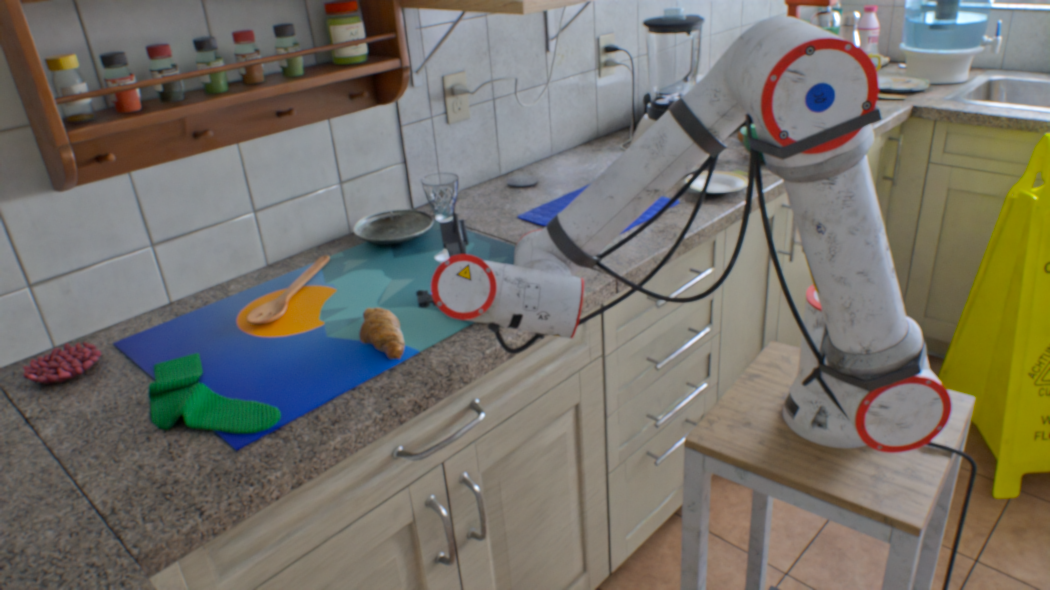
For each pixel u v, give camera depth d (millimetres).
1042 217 1849
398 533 1231
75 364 1202
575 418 1520
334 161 1618
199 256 1458
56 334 1309
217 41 1376
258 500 959
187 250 1438
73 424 1096
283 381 1156
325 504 1099
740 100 859
